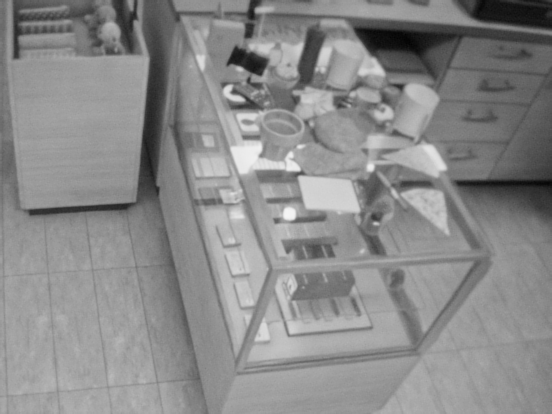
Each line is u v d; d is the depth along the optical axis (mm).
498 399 2212
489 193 2901
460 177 2760
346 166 1470
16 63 1973
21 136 2216
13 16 2360
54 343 2232
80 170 2388
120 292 2384
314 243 1633
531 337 2395
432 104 1504
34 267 2426
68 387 2133
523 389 2244
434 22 2055
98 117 2200
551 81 2343
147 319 2320
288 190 1712
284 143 1440
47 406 2086
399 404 2178
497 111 2452
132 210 2639
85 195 2498
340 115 1601
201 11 1936
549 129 2569
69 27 2262
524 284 2564
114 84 2097
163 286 2414
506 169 2753
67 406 2091
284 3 2016
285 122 1499
